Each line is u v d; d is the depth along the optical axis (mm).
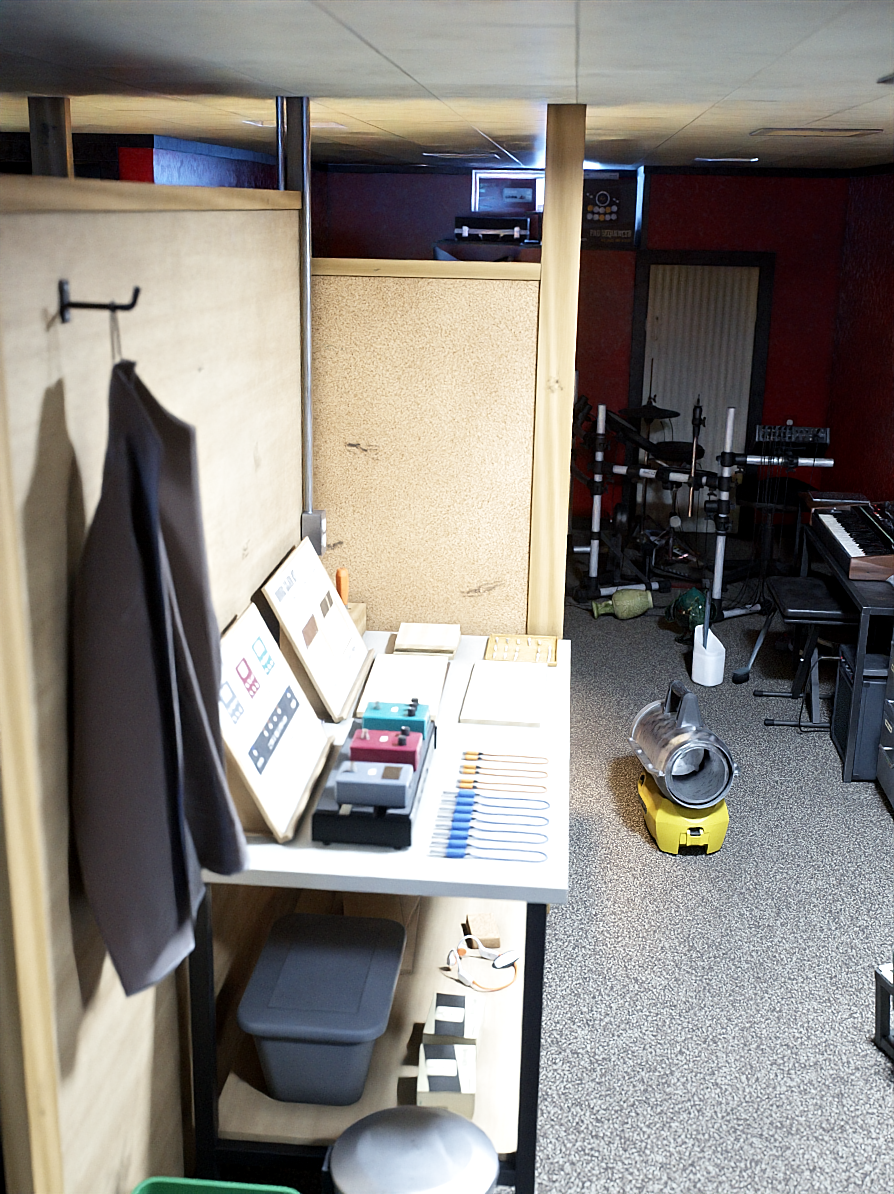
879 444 6354
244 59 2236
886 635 6025
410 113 3499
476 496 3342
